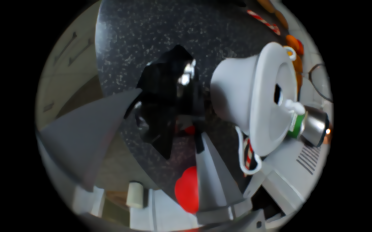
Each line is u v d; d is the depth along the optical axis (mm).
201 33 87
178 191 108
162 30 79
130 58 83
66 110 679
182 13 73
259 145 50
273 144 57
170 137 68
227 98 80
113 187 1280
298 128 83
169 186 153
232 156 158
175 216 879
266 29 91
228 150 149
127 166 1164
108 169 1123
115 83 87
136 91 68
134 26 69
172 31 81
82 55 232
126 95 55
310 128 70
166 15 71
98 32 55
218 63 103
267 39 100
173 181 149
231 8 73
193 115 57
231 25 86
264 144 51
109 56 75
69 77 281
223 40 94
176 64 57
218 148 142
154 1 57
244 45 100
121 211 1393
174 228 658
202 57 98
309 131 73
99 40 61
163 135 71
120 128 103
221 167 60
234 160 164
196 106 57
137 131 109
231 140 143
